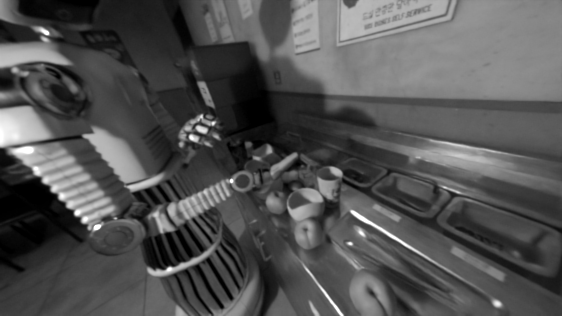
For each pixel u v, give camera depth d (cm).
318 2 82.8
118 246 40.9
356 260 43.6
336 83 91.1
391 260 42.9
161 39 322.6
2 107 31.9
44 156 35.1
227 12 153.3
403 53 64.4
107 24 285.7
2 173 174.4
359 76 80.0
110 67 50.5
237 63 128.6
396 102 71.5
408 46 62.6
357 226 48.9
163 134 66.8
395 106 72.7
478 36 50.6
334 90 93.8
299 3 91.1
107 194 39.4
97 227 39.2
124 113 49.5
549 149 49.2
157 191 59.6
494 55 49.8
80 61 42.6
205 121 41.2
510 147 54.0
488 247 43.0
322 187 55.8
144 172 54.9
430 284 38.3
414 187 64.6
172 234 68.0
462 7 51.0
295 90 120.2
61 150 35.7
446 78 58.4
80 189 37.8
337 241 48.7
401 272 38.6
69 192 37.4
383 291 32.5
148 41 314.5
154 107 72.5
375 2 64.8
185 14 247.2
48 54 39.9
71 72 40.9
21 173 171.9
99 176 39.0
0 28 242.0
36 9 39.4
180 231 68.5
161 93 344.3
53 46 41.0
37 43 40.7
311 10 87.0
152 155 56.6
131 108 52.5
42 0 39.0
